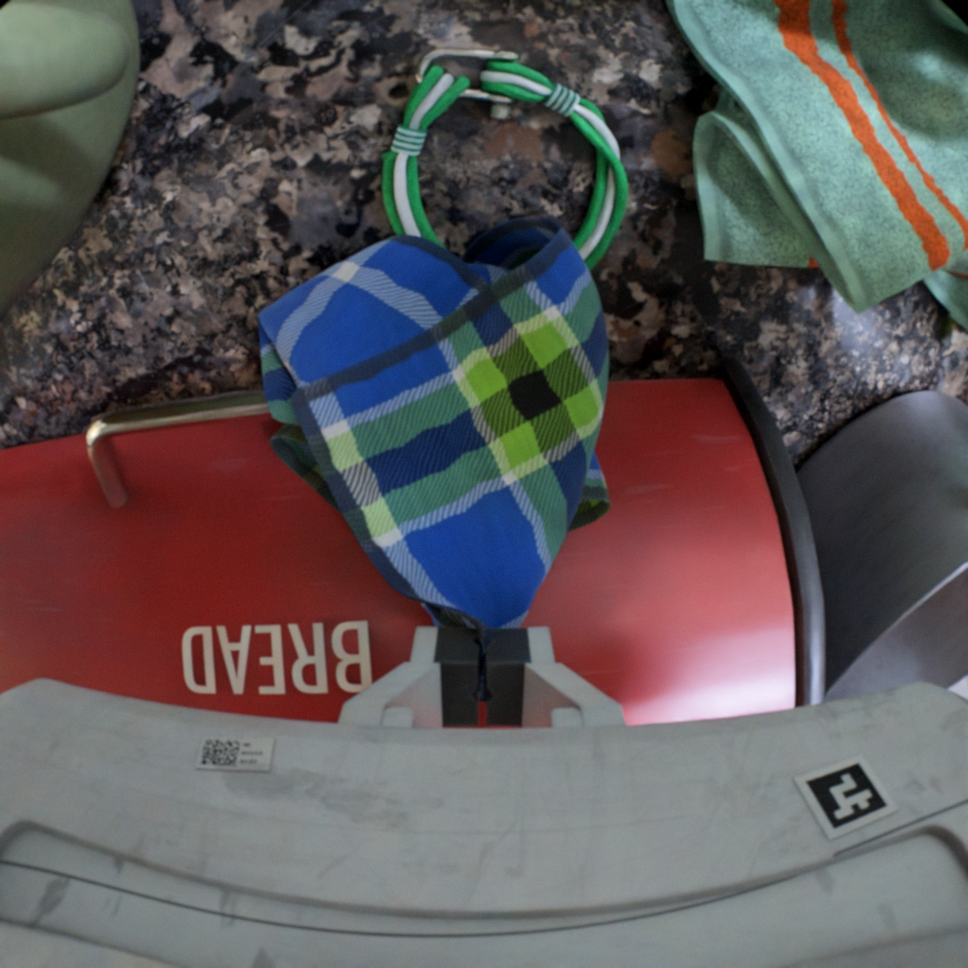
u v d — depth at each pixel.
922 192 0.136
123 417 0.162
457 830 0.076
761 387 0.238
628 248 0.195
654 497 0.191
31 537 0.185
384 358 0.158
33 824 0.064
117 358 0.205
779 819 0.072
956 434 0.210
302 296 0.163
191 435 0.210
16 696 0.089
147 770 0.080
